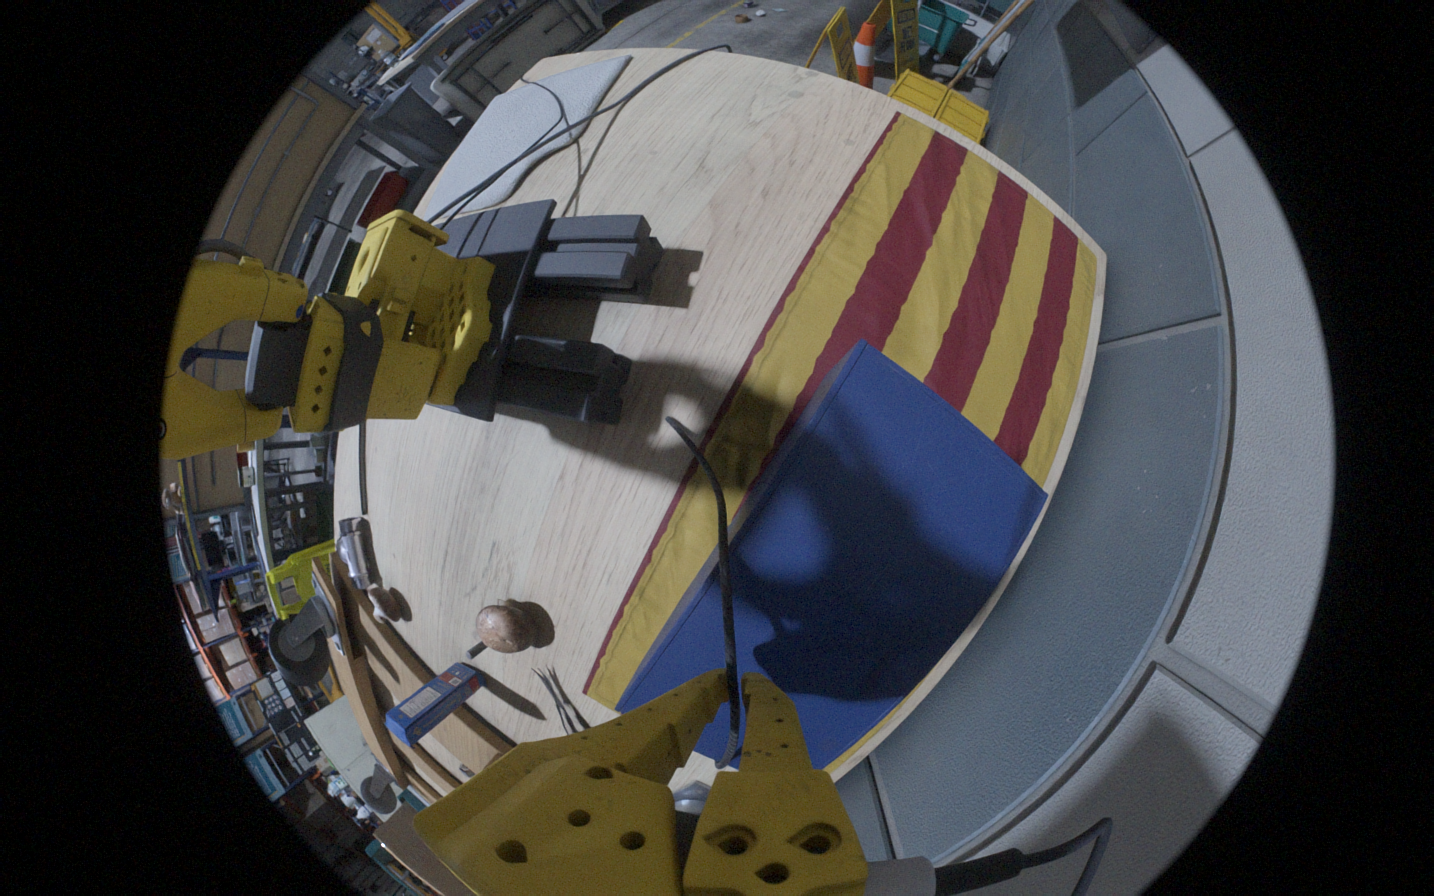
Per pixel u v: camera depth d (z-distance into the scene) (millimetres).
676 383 189
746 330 185
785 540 113
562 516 199
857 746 197
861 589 112
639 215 144
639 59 171
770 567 114
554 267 149
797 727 62
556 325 191
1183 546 67
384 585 225
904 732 196
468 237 145
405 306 104
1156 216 90
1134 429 125
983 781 105
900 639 113
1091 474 156
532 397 154
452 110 870
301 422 52
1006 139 503
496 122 178
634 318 188
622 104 177
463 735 204
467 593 211
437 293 124
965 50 762
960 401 178
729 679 90
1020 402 175
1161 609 68
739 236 181
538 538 202
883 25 621
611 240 150
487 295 146
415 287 107
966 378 177
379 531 219
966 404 178
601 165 182
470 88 692
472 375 149
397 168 903
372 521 220
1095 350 166
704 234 182
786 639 115
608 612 201
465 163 183
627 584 199
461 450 203
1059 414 172
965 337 175
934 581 110
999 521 107
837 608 113
